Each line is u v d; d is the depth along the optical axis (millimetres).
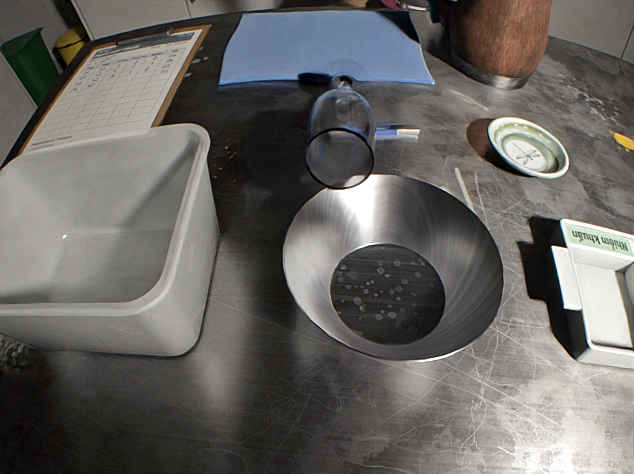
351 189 311
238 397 326
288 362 327
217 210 390
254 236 371
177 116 457
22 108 1668
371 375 310
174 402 335
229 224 381
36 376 372
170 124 454
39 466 342
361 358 316
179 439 325
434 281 319
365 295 327
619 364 258
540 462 261
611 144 331
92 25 1431
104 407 346
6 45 1811
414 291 320
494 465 270
